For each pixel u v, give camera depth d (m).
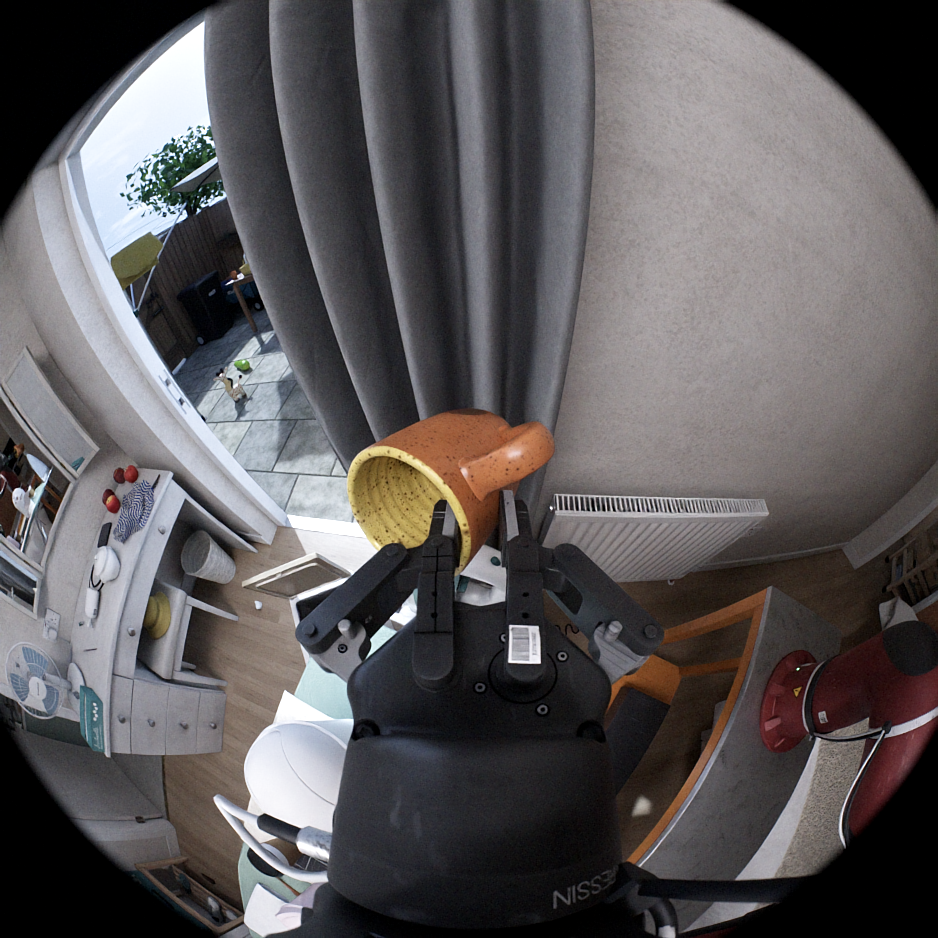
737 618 0.486
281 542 1.501
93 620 0.475
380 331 0.355
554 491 0.808
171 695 0.657
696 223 0.256
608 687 0.077
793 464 0.599
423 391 0.353
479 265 0.231
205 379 2.555
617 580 1.157
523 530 0.146
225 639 1.167
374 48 0.065
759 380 0.429
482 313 0.270
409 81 0.115
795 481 0.658
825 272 0.208
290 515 1.591
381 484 0.203
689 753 0.786
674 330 0.401
